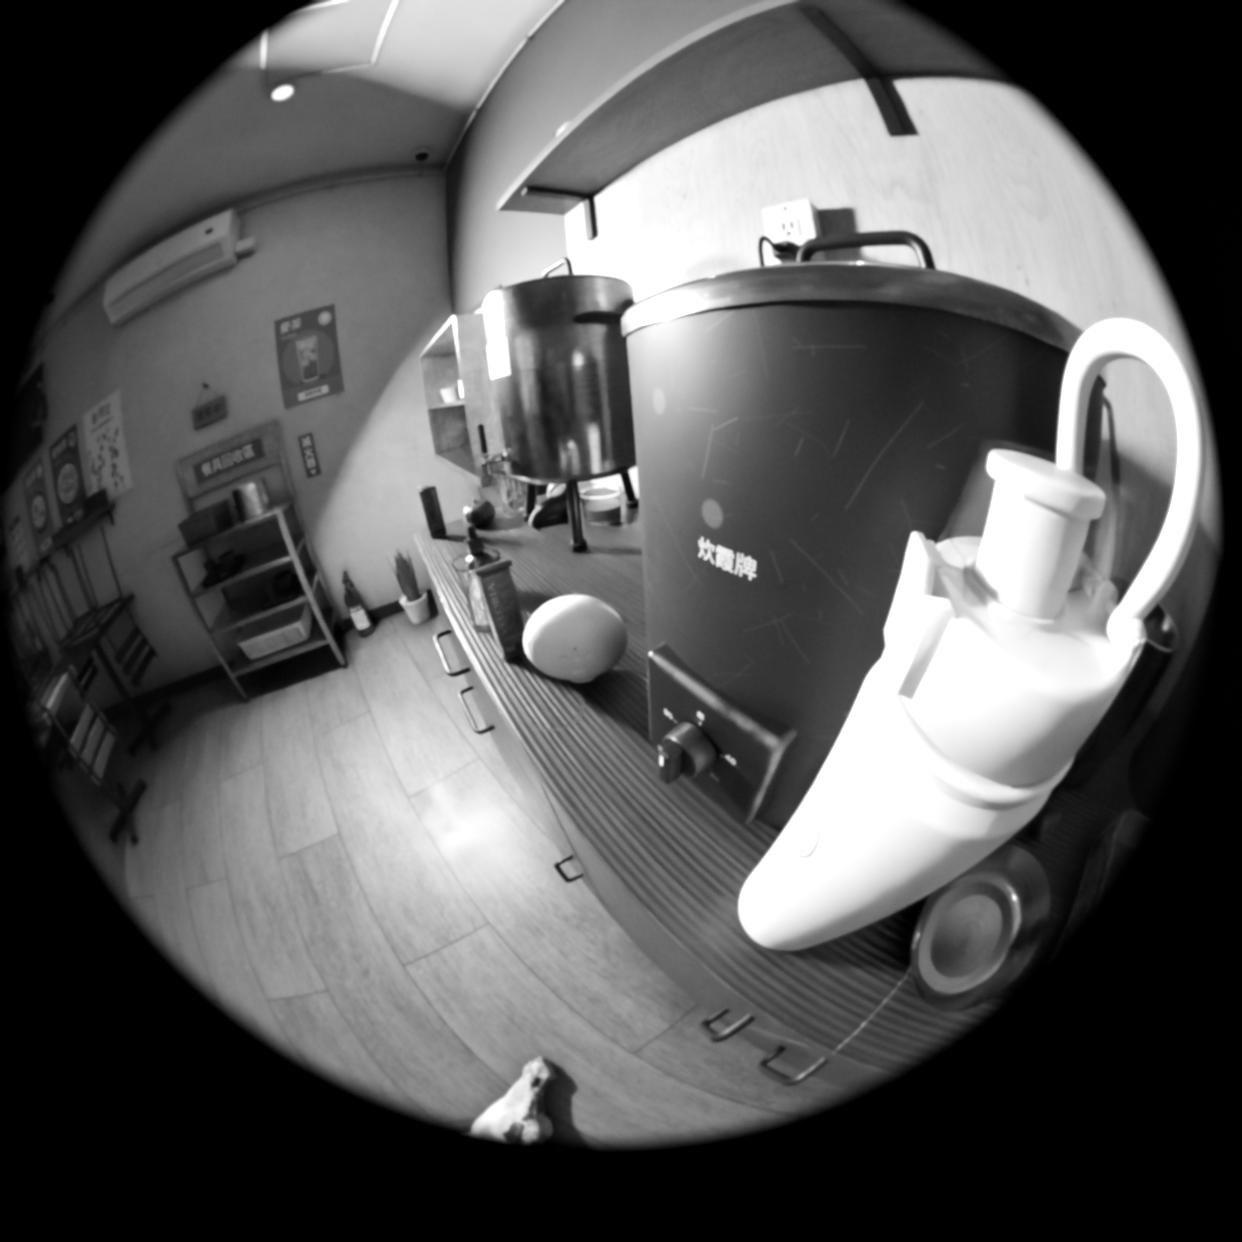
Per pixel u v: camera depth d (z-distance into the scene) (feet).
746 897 0.447
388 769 3.614
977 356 0.211
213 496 4.165
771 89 0.719
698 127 1.168
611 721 1.023
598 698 1.112
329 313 4.587
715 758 0.596
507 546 2.246
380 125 2.573
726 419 0.425
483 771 3.721
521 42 1.513
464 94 2.523
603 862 0.629
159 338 2.449
